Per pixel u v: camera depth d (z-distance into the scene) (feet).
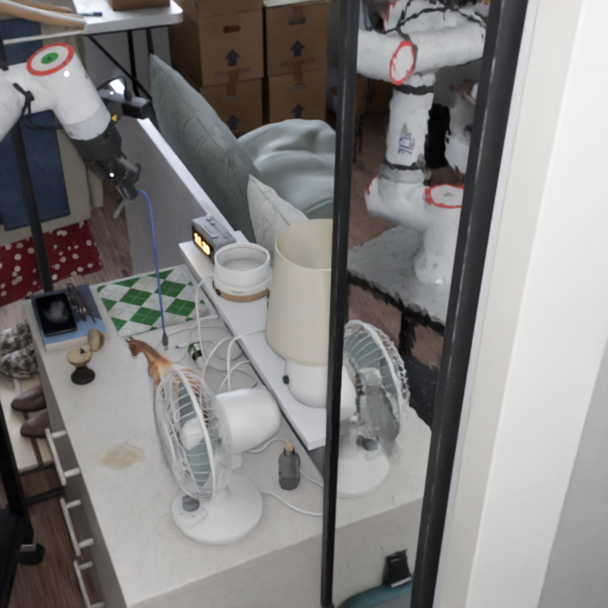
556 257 2.616
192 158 7.668
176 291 7.049
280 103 14.717
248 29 13.764
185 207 7.210
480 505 3.232
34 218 6.735
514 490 3.234
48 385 6.711
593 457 5.041
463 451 3.247
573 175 2.454
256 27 13.805
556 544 5.419
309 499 5.320
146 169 8.173
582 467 5.051
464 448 3.234
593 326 2.883
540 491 3.314
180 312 6.820
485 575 3.484
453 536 3.501
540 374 2.908
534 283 2.640
